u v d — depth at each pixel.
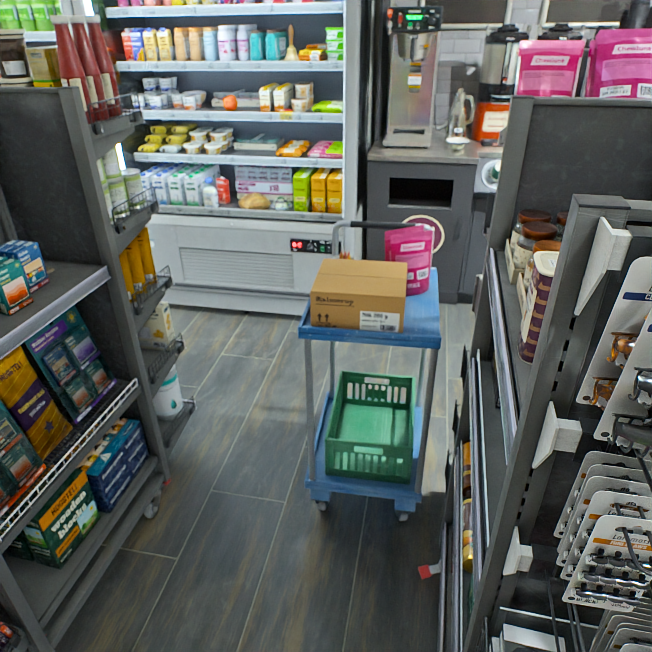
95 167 1.361
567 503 0.524
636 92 1.041
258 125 3.118
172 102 2.976
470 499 1.238
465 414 1.395
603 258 0.416
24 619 1.289
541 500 0.611
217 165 3.186
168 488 2.035
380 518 1.899
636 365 0.373
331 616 1.591
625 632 0.538
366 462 1.855
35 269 1.352
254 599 1.642
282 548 1.798
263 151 2.962
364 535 1.838
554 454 0.573
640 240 0.397
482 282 1.195
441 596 1.449
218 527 1.876
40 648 1.359
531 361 0.769
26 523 1.270
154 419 1.808
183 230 2.918
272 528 1.869
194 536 1.845
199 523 1.892
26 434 1.371
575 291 0.474
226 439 2.266
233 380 2.633
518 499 0.619
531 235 0.957
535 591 0.708
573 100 0.970
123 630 1.564
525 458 0.585
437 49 2.805
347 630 1.554
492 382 1.214
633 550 0.404
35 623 1.329
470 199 2.807
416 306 1.585
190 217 2.909
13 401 1.340
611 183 1.032
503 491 0.644
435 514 1.910
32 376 1.403
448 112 3.315
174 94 2.868
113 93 1.455
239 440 2.260
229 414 2.409
